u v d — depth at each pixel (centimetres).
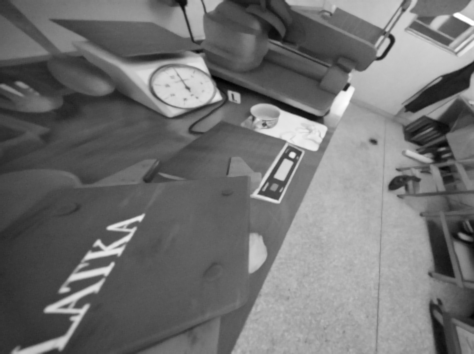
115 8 43.1
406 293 106.3
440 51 175.2
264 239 34.3
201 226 7.5
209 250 6.8
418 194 145.7
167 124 44.5
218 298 5.7
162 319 5.0
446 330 89.6
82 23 31.7
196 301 5.5
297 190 44.3
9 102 25.5
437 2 48.8
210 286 5.9
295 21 53.8
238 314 26.3
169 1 49.1
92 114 39.6
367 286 101.7
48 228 6.1
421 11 53.6
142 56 36.3
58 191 7.2
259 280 29.8
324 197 133.3
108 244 6.2
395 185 154.3
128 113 42.9
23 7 32.3
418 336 93.6
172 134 43.1
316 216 120.5
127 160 35.6
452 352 83.2
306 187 45.8
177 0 49.3
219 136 40.5
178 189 8.7
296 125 61.6
